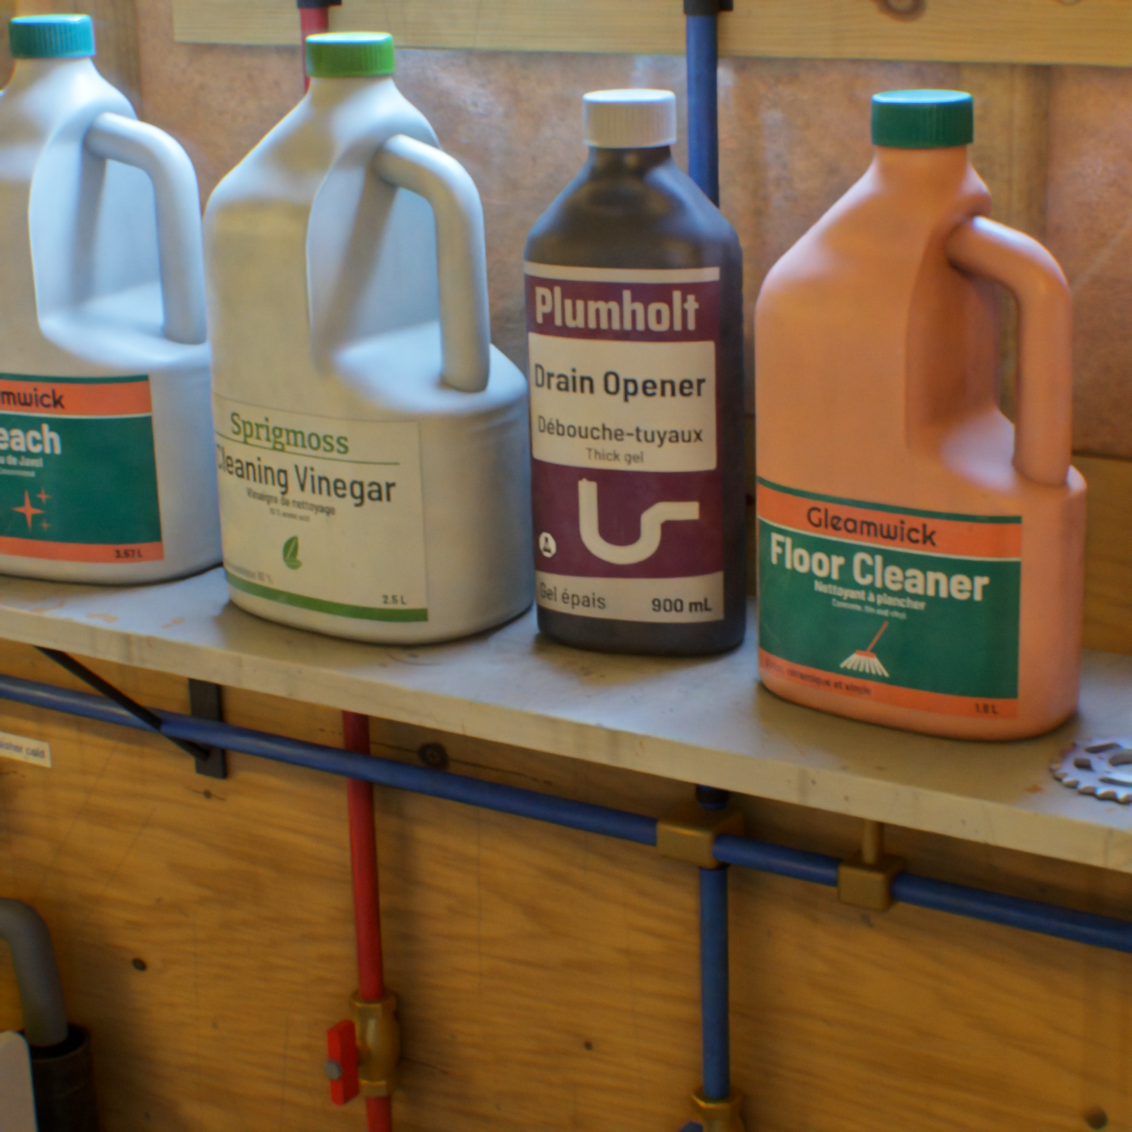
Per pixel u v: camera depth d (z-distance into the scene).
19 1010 1.756
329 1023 1.584
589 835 1.423
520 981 1.483
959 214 1.012
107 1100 1.728
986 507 1.012
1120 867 0.957
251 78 1.444
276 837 1.566
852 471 1.040
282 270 1.161
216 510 1.322
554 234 1.124
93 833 1.662
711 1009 1.375
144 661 1.229
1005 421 1.072
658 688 1.124
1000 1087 1.312
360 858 1.495
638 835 1.340
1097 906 1.251
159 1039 1.680
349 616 1.193
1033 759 1.025
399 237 1.193
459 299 1.161
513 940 1.477
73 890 1.689
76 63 1.283
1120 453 1.206
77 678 1.630
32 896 1.715
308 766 1.467
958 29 1.159
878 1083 1.356
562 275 1.123
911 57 1.176
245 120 1.452
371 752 1.501
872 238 1.021
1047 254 1.006
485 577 1.196
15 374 1.283
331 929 1.560
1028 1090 1.303
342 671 1.161
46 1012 1.658
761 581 1.098
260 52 1.436
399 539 1.171
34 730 1.667
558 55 1.331
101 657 1.246
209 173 1.469
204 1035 1.653
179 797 1.606
